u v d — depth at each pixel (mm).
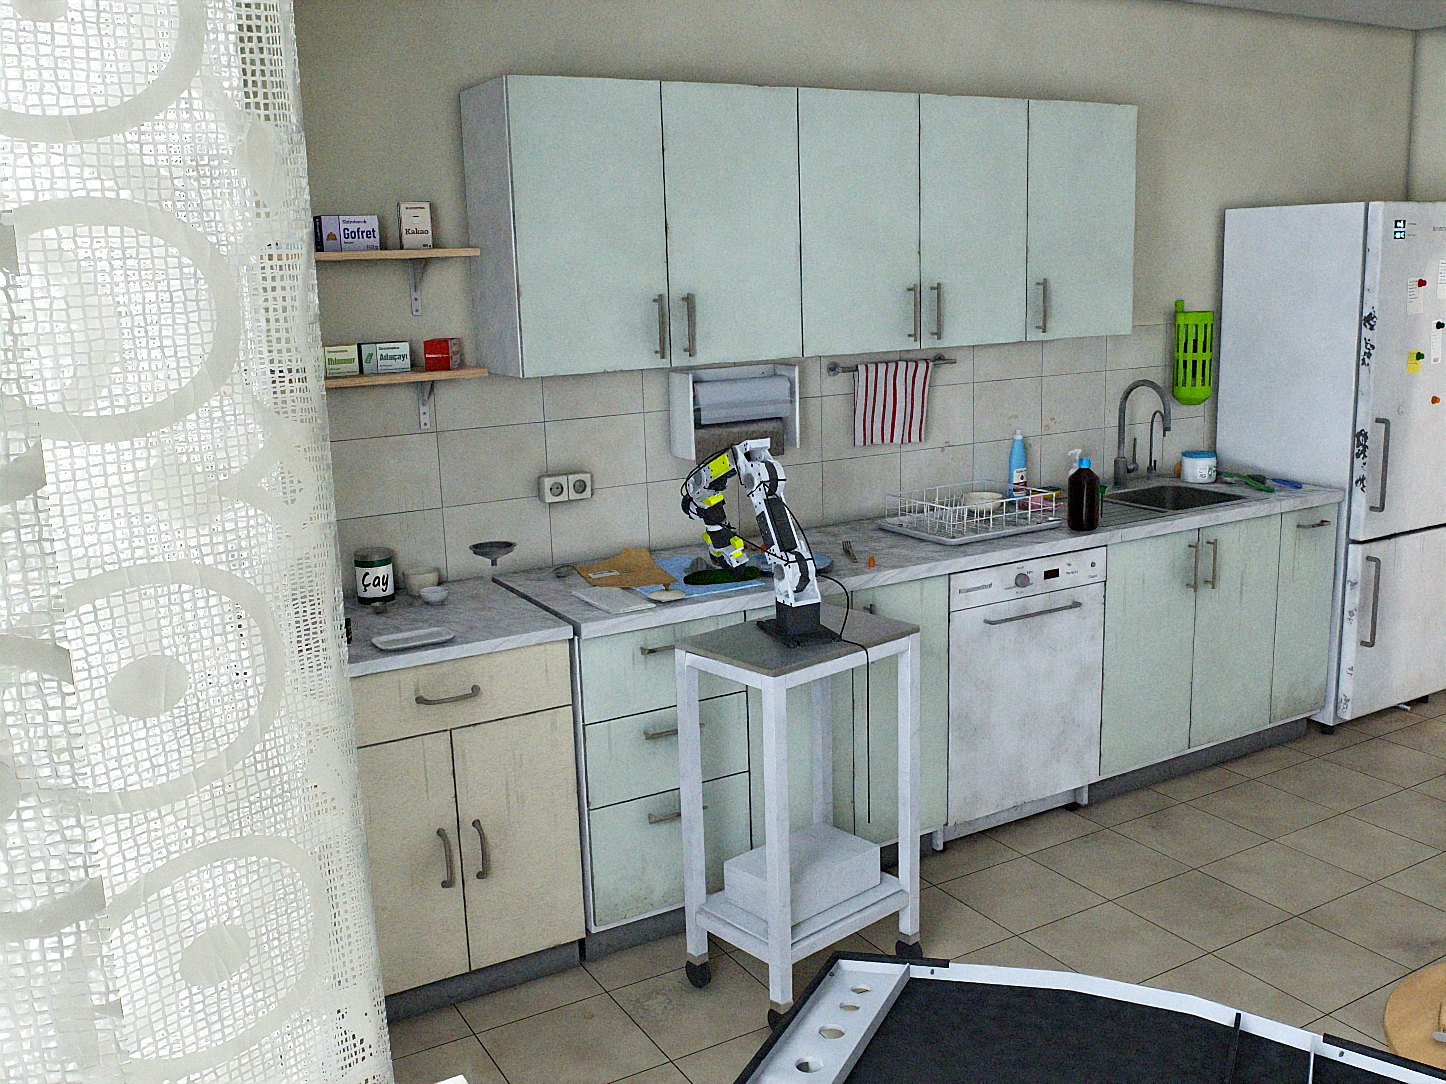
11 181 383
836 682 3439
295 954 416
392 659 2802
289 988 416
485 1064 2853
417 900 2945
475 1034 2969
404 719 2863
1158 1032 1658
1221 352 4778
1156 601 4015
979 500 3994
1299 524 4311
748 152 3343
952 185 3684
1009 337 3877
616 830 3173
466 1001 3105
